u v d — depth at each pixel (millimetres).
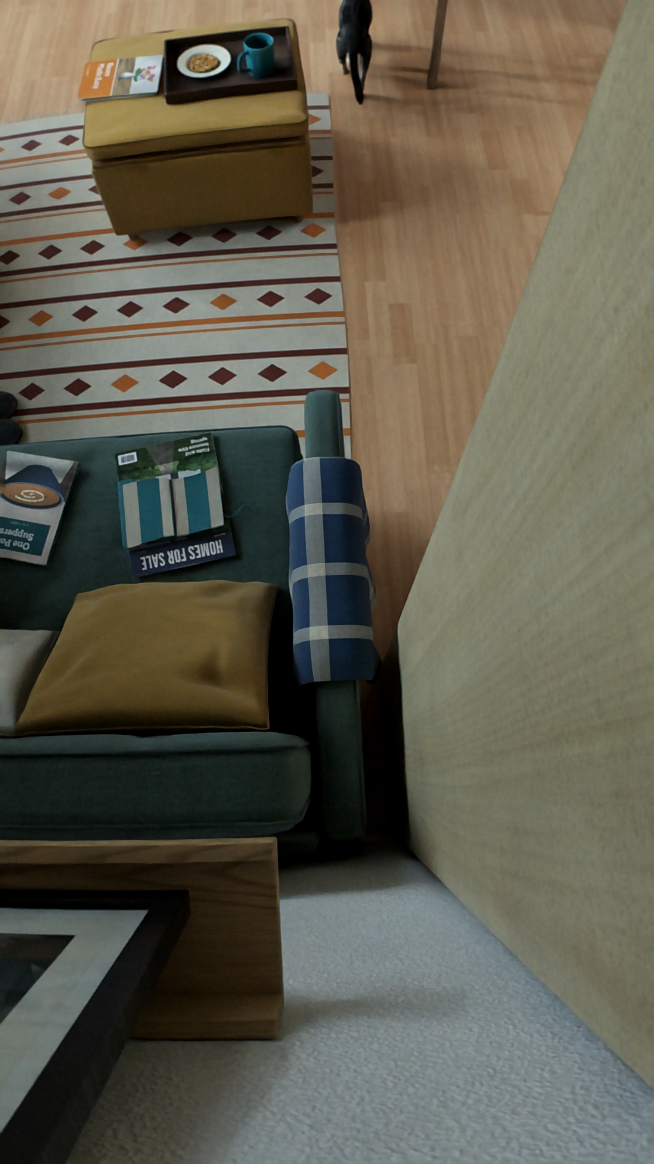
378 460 1941
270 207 2041
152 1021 366
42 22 2480
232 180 1918
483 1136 243
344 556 1224
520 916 442
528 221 2163
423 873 987
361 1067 322
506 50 2398
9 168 2245
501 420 442
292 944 596
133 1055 342
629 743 268
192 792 847
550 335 334
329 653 1175
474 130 2274
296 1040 363
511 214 2171
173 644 1161
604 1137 231
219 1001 399
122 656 1142
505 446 437
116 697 1072
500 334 2047
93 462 1480
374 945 578
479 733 562
